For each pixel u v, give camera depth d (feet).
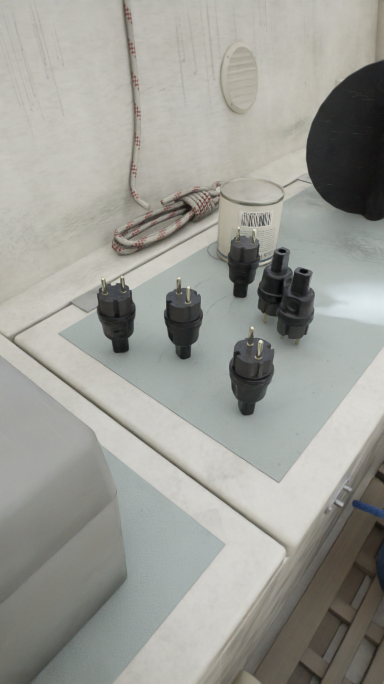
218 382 1.534
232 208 1.956
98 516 0.757
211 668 0.983
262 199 1.946
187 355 1.608
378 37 4.083
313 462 1.295
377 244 2.323
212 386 1.519
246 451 1.318
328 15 3.353
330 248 2.278
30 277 1.960
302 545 1.360
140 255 2.200
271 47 2.922
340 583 2.154
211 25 2.454
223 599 1.007
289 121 3.331
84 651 0.918
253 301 1.906
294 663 1.892
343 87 2.146
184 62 2.380
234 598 1.008
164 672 0.895
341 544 2.305
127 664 0.901
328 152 2.356
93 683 0.874
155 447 1.349
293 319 1.554
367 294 1.962
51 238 2.001
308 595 2.111
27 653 0.787
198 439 1.354
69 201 2.032
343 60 3.722
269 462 1.289
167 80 2.325
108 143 2.133
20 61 1.684
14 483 0.609
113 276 2.053
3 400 0.725
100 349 1.656
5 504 0.587
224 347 1.674
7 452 0.648
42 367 1.586
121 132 2.182
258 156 3.145
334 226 2.475
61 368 1.582
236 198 1.949
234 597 1.010
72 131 1.954
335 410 1.449
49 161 1.897
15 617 0.692
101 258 2.173
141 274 2.065
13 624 0.697
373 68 2.089
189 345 1.546
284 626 2.006
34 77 1.747
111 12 1.960
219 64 2.590
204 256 2.193
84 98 1.961
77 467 0.661
